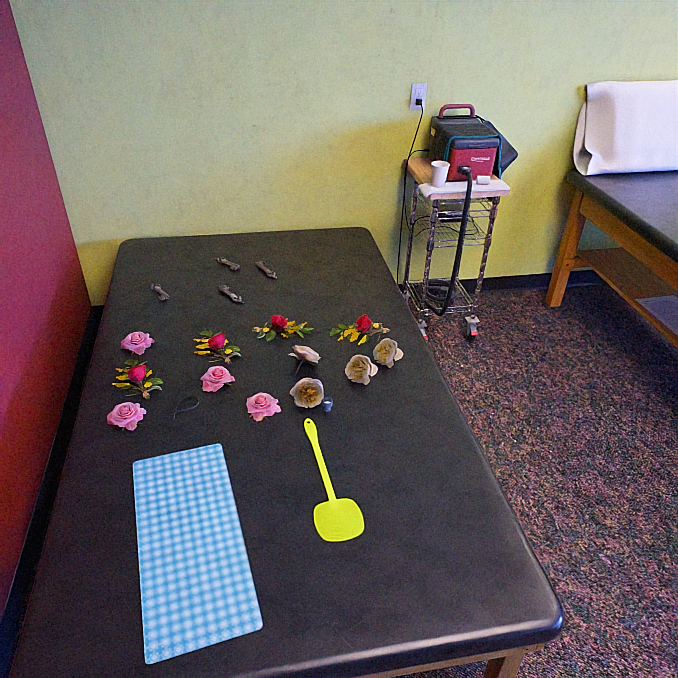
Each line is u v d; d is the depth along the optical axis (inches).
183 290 95.98
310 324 89.15
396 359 80.30
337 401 75.30
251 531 59.27
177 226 112.60
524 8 101.49
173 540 58.13
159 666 48.70
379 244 123.03
